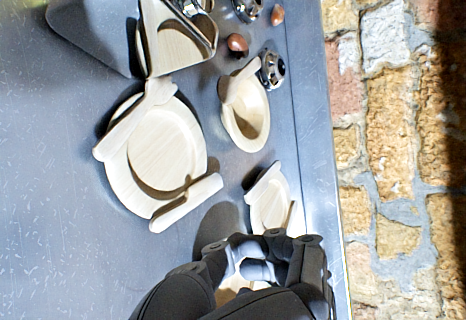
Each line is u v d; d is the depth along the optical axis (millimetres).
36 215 228
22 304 220
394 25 549
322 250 167
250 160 472
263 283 411
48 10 230
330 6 611
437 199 543
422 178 557
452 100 515
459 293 547
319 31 571
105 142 256
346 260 601
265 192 494
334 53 613
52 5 228
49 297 232
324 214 604
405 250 583
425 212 561
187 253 349
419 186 563
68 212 246
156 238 315
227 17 447
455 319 559
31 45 234
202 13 207
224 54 435
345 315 603
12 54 224
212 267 169
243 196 450
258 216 457
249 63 419
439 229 549
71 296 244
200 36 226
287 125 590
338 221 590
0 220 212
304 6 582
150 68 274
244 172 456
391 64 565
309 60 587
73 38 249
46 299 231
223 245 191
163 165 322
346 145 617
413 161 563
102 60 273
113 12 215
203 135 385
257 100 454
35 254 226
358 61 602
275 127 549
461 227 532
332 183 588
